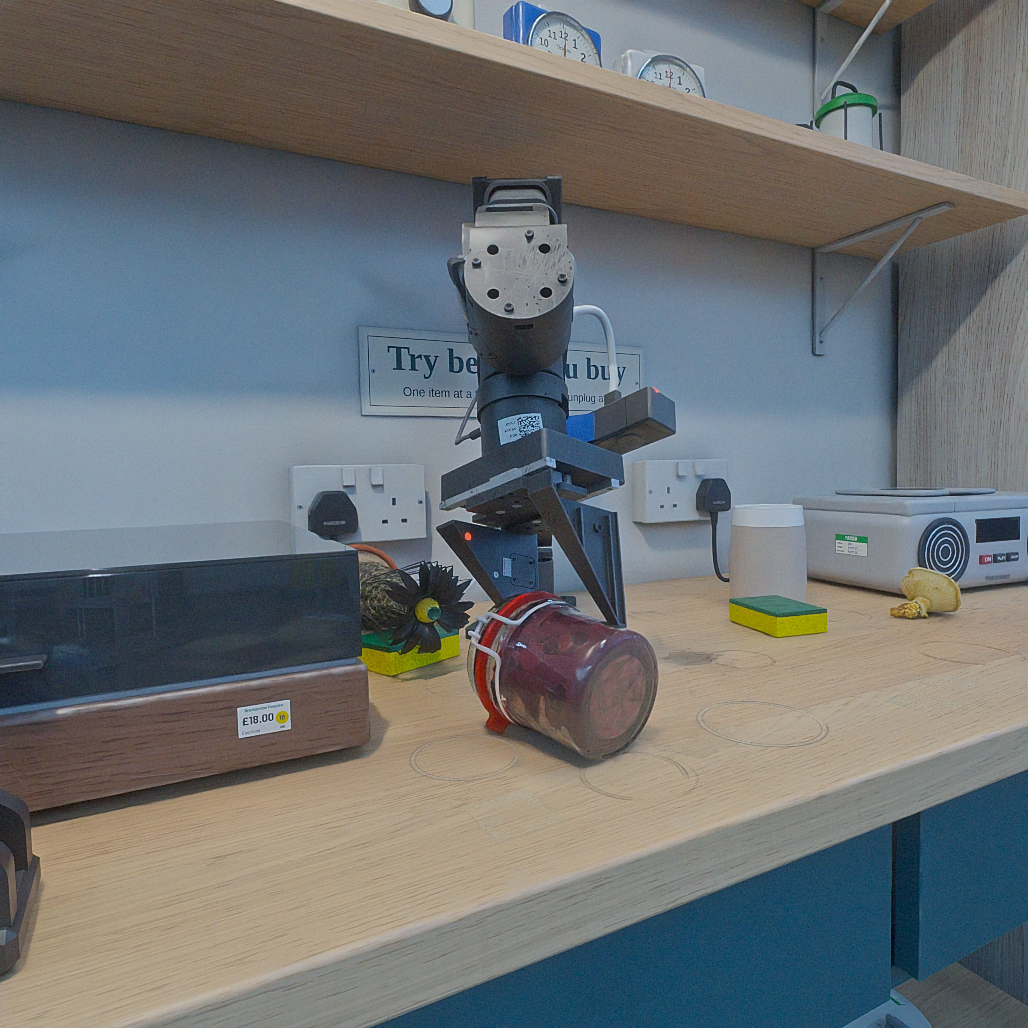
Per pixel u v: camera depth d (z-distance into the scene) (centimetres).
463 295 42.9
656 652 59.7
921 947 43.0
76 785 32.2
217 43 54.1
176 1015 20.8
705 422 100.5
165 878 27.5
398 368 78.8
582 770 36.6
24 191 62.6
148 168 67.0
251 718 35.6
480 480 41.7
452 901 25.7
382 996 23.8
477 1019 28.9
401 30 53.7
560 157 75.2
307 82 59.8
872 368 116.8
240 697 35.3
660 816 31.6
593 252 90.5
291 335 73.7
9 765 31.0
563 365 46.0
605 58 90.1
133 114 64.3
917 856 42.9
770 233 101.3
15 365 62.9
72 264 64.5
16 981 22.0
